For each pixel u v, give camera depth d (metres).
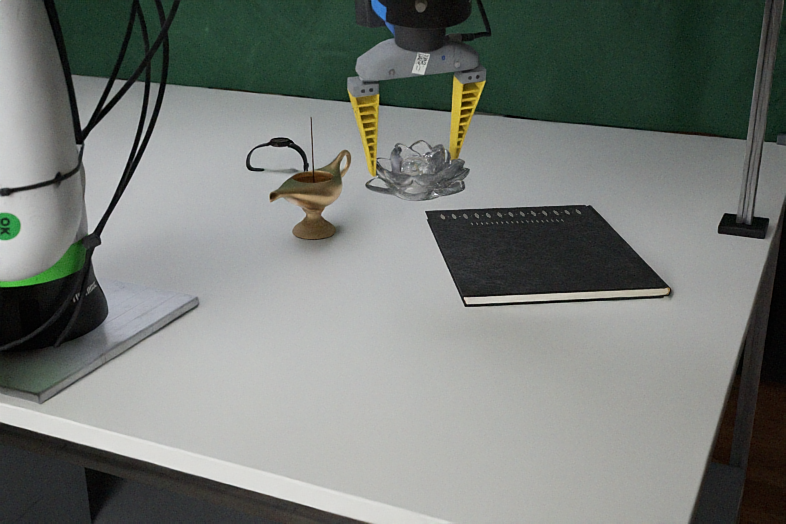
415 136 1.852
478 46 1.996
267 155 1.727
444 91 2.053
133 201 1.483
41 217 0.794
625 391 0.934
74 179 0.822
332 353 1.009
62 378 0.937
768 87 1.276
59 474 1.720
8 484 1.612
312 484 0.792
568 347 1.021
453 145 1.100
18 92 0.756
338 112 2.041
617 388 0.940
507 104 2.008
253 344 1.029
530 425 0.876
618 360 0.994
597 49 1.890
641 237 1.331
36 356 0.980
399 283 1.182
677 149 1.758
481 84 1.060
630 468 0.813
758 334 1.890
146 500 1.892
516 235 1.296
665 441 0.852
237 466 0.818
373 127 1.045
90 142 1.811
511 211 1.388
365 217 1.412
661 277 1.199
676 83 1.849
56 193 0.800
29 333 1.001
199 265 1.238
